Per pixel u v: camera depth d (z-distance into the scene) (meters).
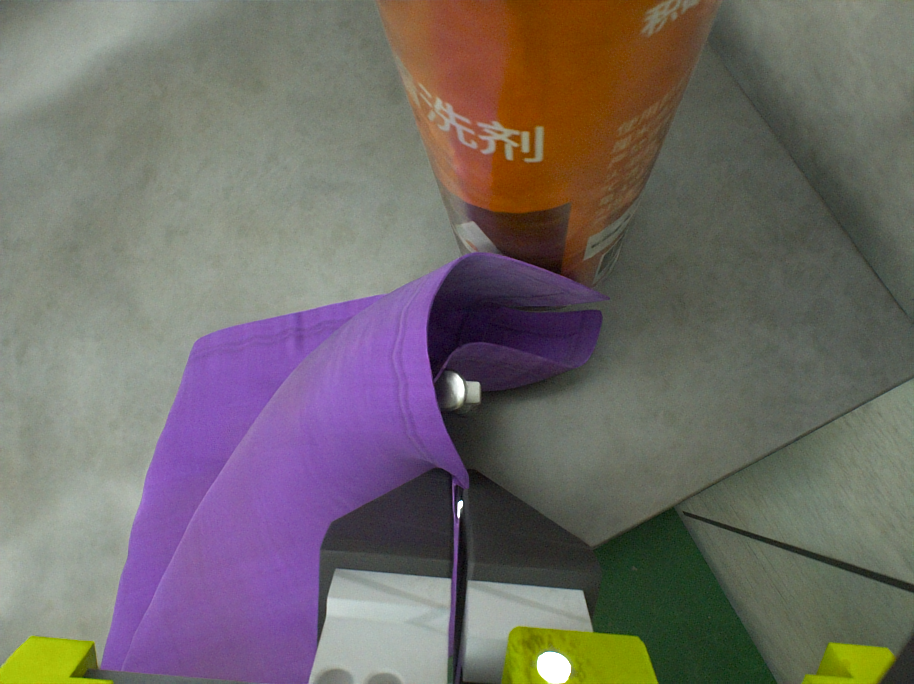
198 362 0.254
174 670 0.213
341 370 0.182
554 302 0.219
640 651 0.104
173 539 0.243
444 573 0.123
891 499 0.355
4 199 0.286
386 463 0.177
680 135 0.253
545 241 0.170
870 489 0.372
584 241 0.177
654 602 0.998
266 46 0.284
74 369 0.267
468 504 0.153
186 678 0.118
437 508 0.148
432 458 0.164
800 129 0.268
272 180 0.272
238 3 0.290
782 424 0.230
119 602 0.240
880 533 0.388
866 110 0.229
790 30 0.244
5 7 0.305
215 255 0.269
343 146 0.271
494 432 0.242
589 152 0.123
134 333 0.267
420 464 0.179
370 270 0.259
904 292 0.259
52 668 0.114
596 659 0.101
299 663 0.222
